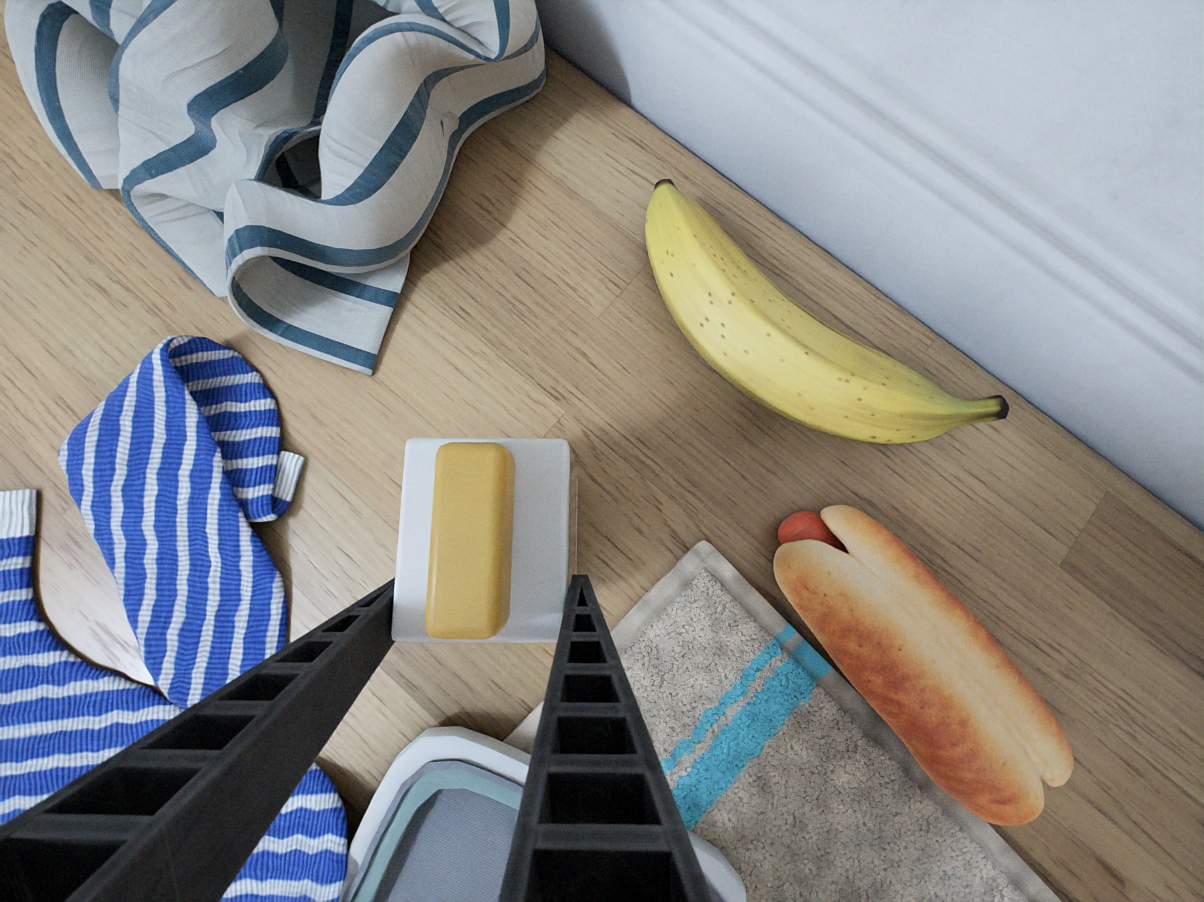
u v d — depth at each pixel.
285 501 0.197
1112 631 0.198
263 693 0.090
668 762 0.182
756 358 0.182
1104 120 0.130
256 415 0.202
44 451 0.202
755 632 0.191
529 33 0.194
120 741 0.180
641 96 0.233
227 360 0.207
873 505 0.205
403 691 0.188
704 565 0.195
